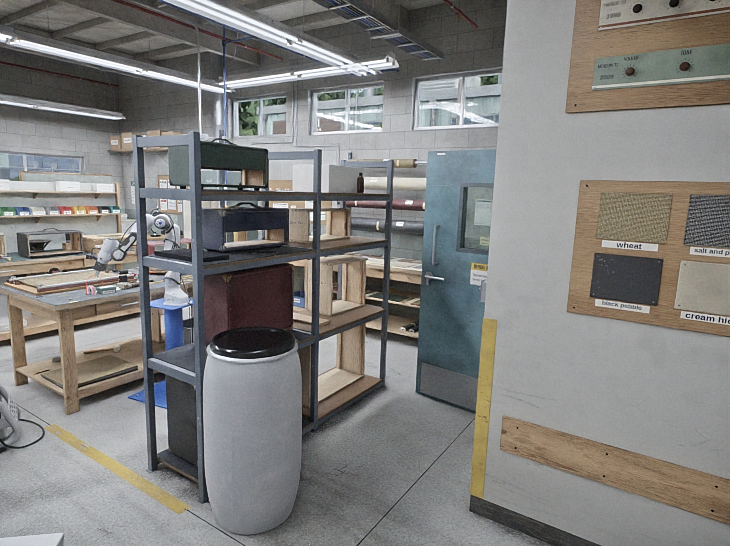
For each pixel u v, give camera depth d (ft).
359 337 13.659
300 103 21.276
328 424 11.457
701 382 6.340
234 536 7.699
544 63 6.931
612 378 6.939
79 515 8.068
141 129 28.058
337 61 15.031
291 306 10.826
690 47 5.934
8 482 8.884
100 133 28.226
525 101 7.140
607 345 6.922
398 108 18.627
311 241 11.536
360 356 13.646
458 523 8.169
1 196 16.983
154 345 15.102
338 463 9.841
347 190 11.929
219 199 8.031
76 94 26.876
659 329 6.535
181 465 9.151
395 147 18.908
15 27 20.765
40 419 11.254
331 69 15.865
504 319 7.726
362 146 19.752
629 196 6.483
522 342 7.608
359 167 13.265
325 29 20.063
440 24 17.286
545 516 7.746
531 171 7.215
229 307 9.238
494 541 7.772
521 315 7.565
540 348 7.462
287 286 10.632
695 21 5.876
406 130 18.552
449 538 7.807
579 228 6.898
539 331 7.439
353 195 11.331
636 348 6.719
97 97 27.846
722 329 6.107
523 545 7.704
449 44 17.191
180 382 9.002
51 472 9.230
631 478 6.903
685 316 6.310
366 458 10.057
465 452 10.413
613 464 7.016
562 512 7.584
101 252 11.707
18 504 8.293
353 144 19.985
